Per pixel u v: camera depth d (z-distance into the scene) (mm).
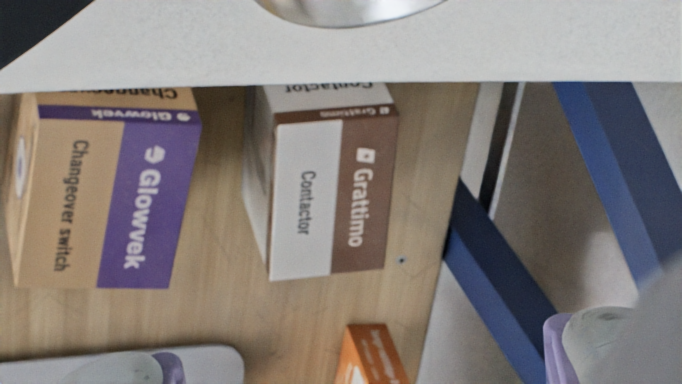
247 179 887
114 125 764
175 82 386
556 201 1098
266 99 817
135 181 788
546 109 1103
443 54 400
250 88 853
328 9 315
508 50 404
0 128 839
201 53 381
